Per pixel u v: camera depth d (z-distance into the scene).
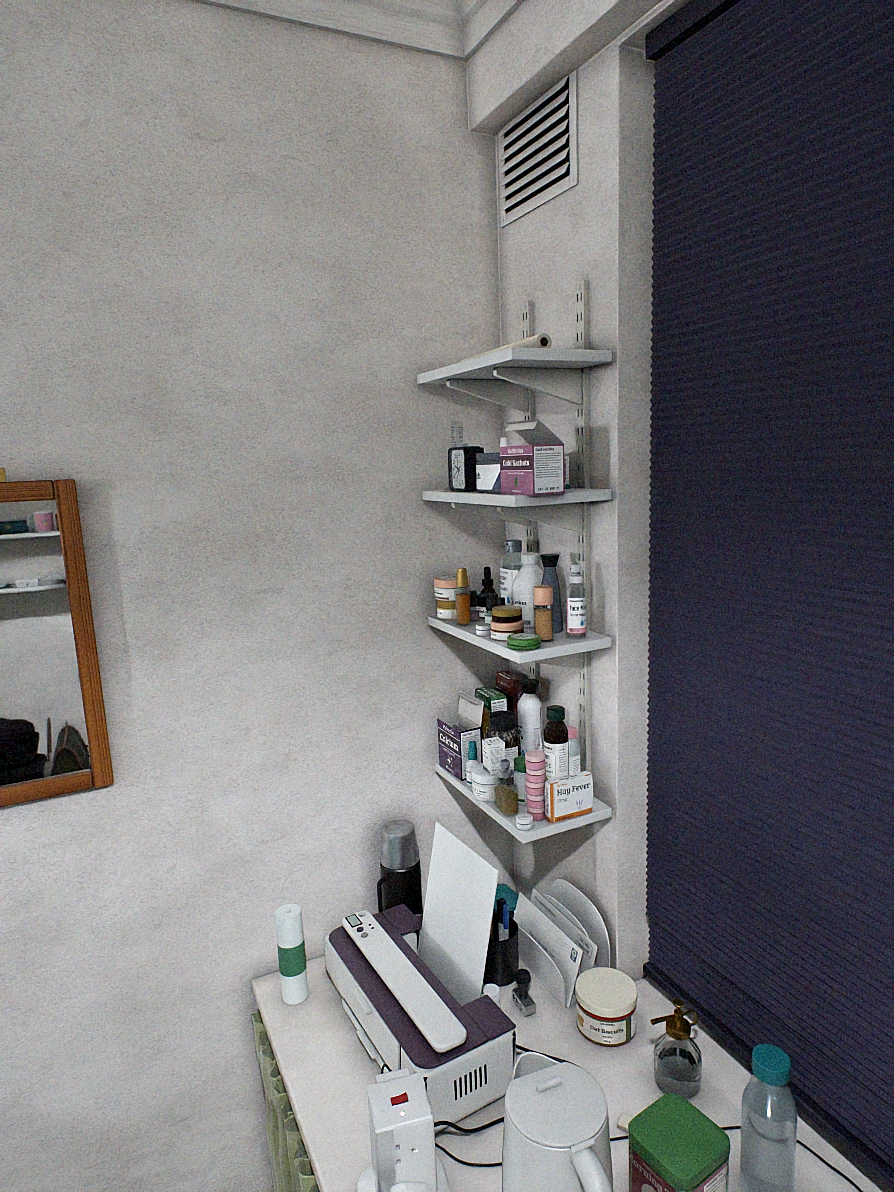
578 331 1.288
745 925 1.161
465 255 1.477
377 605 1.502
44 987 1.325
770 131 0.965
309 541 1.421
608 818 1.394
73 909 1.328
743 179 1.007
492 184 1.481
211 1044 1.481
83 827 1.315
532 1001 1.370
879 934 0.957
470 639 1.370
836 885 1.003
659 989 1.419
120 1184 1.440
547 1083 0.918
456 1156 1.097
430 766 1.612
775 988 1.121
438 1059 1.119
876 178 0.849
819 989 1.052
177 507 1.307
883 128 0.836
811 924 1.049
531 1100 0.905
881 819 0.932
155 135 1.210
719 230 1.054
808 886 1.046
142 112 1.197
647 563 1.315
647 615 1.332
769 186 0.976
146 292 1.237
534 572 1.381
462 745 1.484
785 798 1.067
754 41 0.967
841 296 0.901
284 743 1.457
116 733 1.316
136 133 1.198
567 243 1.306
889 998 0.956
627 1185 1.044
